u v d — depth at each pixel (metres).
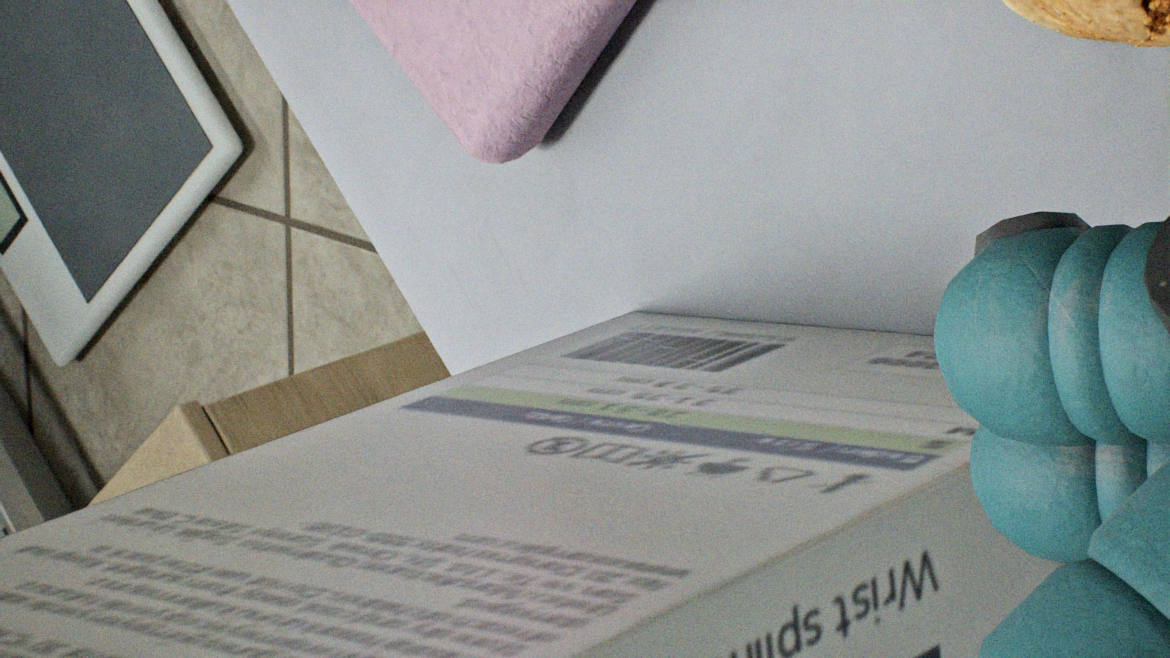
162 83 1.839
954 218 0.385
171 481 0.360
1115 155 0.364
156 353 1.969
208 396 1.938
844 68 0.392
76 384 2.049
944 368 0.138
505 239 0.450
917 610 0.318
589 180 0.433
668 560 0.300
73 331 1.986
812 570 0.301
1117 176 0.365
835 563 0.305
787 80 0.400
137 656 0.288
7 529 1.943
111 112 1.886
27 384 2.097
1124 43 0.359
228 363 1.913
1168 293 0.128
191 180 1.845
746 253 0.414
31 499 1.961
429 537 0.320
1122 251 0.132
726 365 0.389
